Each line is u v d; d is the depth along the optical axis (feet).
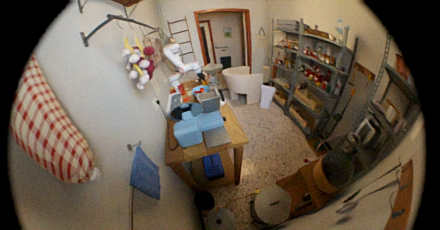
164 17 3.744
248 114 7.429
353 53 1.310
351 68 1.915
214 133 2.640
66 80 0.316
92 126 0.751
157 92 2.960
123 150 1.251
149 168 1.425
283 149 5.550
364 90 1.767
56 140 0.231
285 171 4.868
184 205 2.957
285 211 2.634
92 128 0.751
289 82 6.674
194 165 5.146
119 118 1.243
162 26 4.323
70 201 0.361
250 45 6.655
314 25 2.197
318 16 1.545
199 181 4.678
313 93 5.012
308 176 2.673
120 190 1.014
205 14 6.739
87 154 0.499
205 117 2.795
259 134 6.322
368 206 0.460
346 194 1.581
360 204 0.665
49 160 0.186
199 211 4.184
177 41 5.575
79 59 0.380
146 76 1.220
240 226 3.883
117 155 1.114
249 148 5.874
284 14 3.201
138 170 1.180
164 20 3.936
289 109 6.776
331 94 3.087
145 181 1.270
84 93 0.596
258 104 8.002
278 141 5.879
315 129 5.185
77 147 0.399
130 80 1.549
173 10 3.543
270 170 5.027
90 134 0.720
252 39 6.257
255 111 7.544
